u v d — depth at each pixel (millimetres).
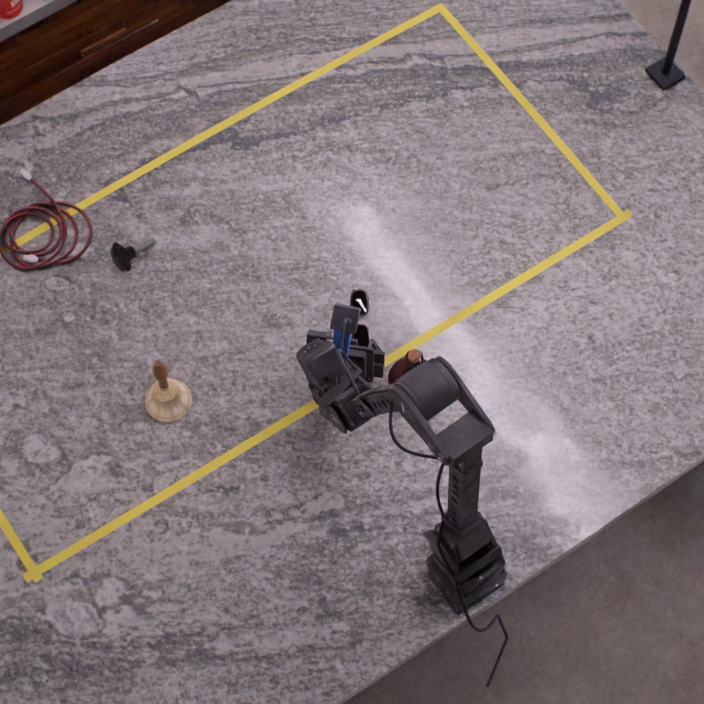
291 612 2485
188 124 2885
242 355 2681
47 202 2805
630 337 2696
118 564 2518
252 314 2714
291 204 2810
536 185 2828
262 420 2629
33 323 2707
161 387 2572
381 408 2274
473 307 2721
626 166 2848
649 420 2629
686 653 3216
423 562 2522
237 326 2704
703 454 2602
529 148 2863
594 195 2820
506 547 2532
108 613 2481
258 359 2677
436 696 3181
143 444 2609
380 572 2514
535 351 2685
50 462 2594
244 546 2533
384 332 2700
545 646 3227
